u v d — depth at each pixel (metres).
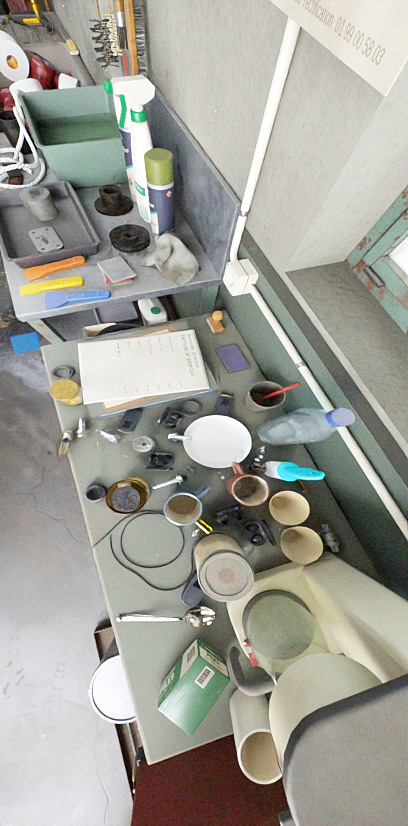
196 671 0.452
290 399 0.633
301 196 0.374
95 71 1.022
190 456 0.611
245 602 0.500
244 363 0.714
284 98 0.340
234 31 0.375
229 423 0.651
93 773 0.948
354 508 0.551
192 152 0.594
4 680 1.035
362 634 0.352
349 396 0.436
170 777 0.503
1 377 1.501
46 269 0.708
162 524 0.577
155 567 0.546
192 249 0.756
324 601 0.453
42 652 1.067
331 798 0.227
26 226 0.772
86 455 0.628
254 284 0.586
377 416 0.396
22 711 1.004
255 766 0.400
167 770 0.515
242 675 0.393
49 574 1.164
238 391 0.694
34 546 1.202
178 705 0.436
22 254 0.732
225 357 0.720
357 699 0.256
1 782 0.937
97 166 0.789
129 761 0.958
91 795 0.929
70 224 0.778
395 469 0.402
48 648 1.072
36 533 1.221
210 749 0.532
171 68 0.571
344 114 0.280
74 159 0.756
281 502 0.597
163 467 0.603
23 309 0.670
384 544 0.501
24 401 1.451
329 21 0.213
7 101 1.178
